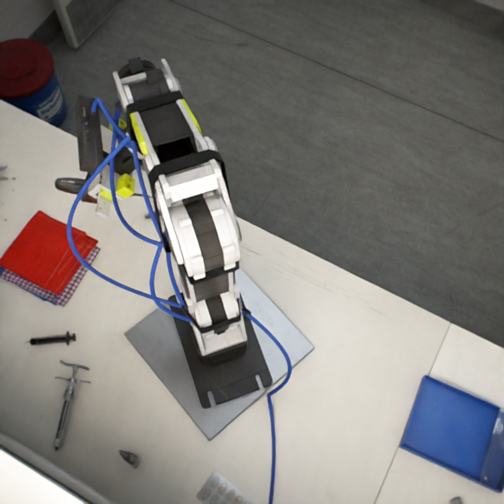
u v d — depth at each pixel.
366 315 1.053
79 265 1.076
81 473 0.935
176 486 0.929
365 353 1.023
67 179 0.962
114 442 0.955
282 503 0.920
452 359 1.021
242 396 0.978
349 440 0.962
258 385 0.976
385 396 0.993
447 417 0.971
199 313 0.845
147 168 0.638
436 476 0.940
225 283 0.814
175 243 0.653
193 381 0.987
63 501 0.563
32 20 2.381
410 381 1.004
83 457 0.945
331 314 1.053
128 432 0.962
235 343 0.932
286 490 0.928
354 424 0.973
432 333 1.040
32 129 1.212
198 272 0.667
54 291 1.050
